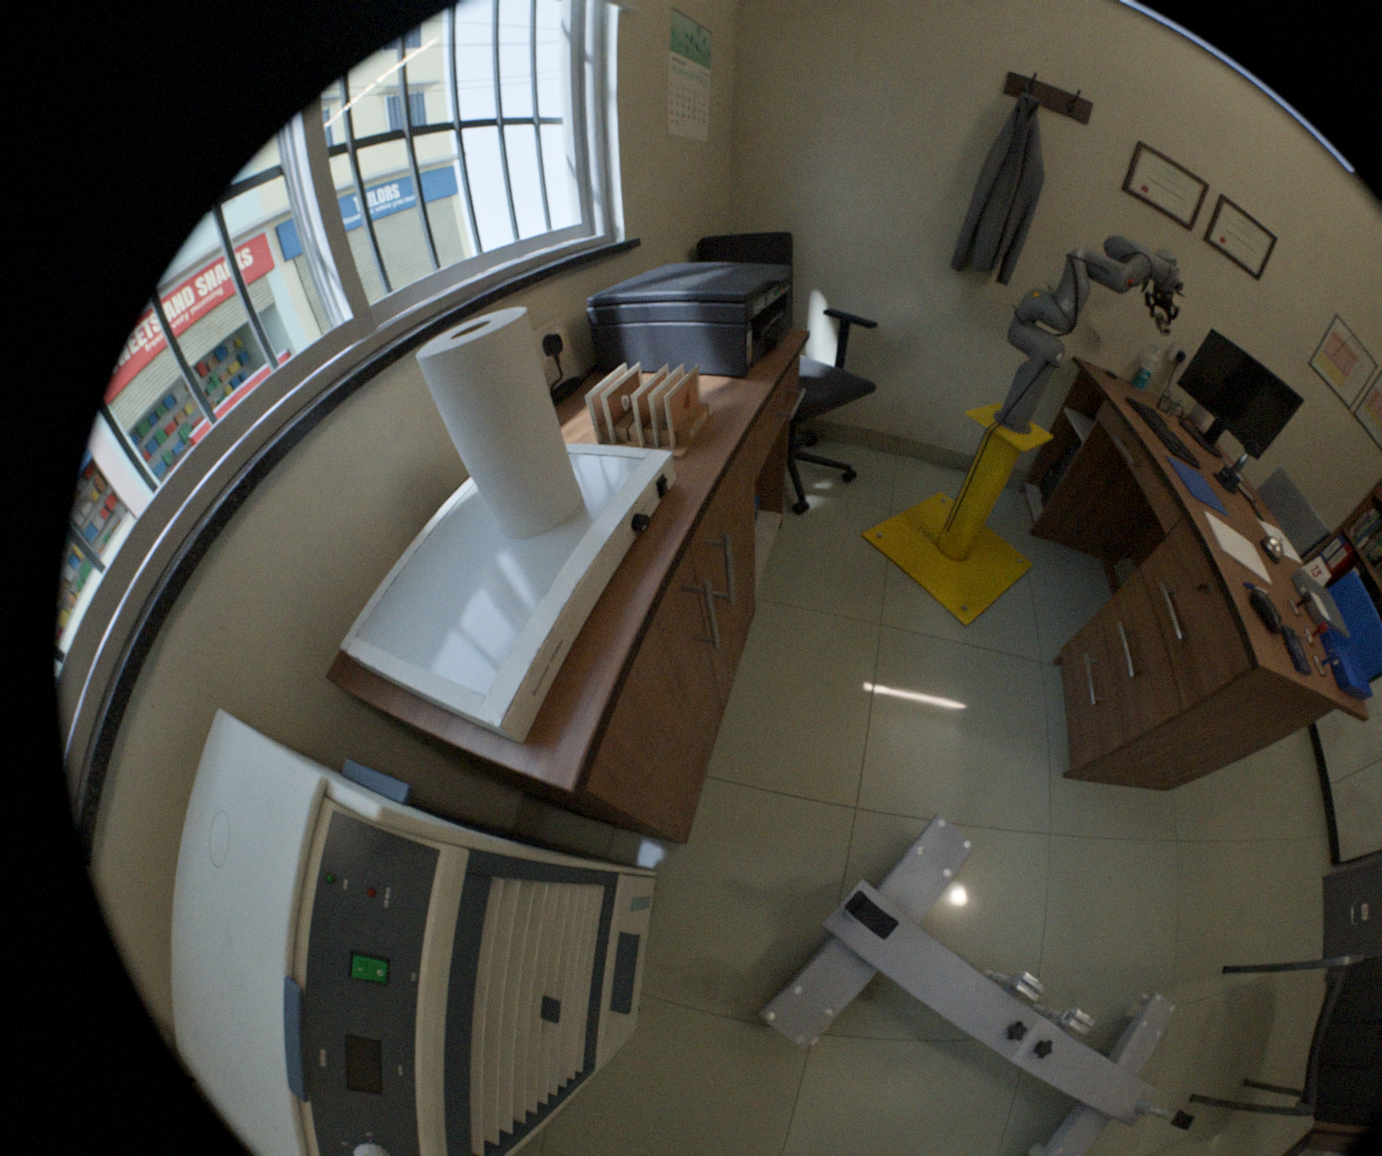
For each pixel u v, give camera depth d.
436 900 0.219
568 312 0.622
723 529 0.714
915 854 0.875
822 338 1.476
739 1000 0.801
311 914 0.130
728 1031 0.757
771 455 1.276
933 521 1.637
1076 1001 0.789
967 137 0.629
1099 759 0.979
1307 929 0.759
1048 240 0.880
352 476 0.333
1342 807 0.920
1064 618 1.462
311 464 0.263
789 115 0.659
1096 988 0.804
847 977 0.730
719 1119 0.624
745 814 1.040
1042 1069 0.564
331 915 0.143
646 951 0.840
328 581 0.338
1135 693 0.869
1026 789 1.116
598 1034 0.488
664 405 0.544
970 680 1.289
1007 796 1.104
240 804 0.133
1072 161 0.575
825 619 1.361
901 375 1.555
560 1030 0.374
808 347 1.522
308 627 0.317
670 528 0.493
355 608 0.394
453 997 0.208
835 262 1.175
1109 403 1.016
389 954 0.169
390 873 0.195
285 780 0.156
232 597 0.193
